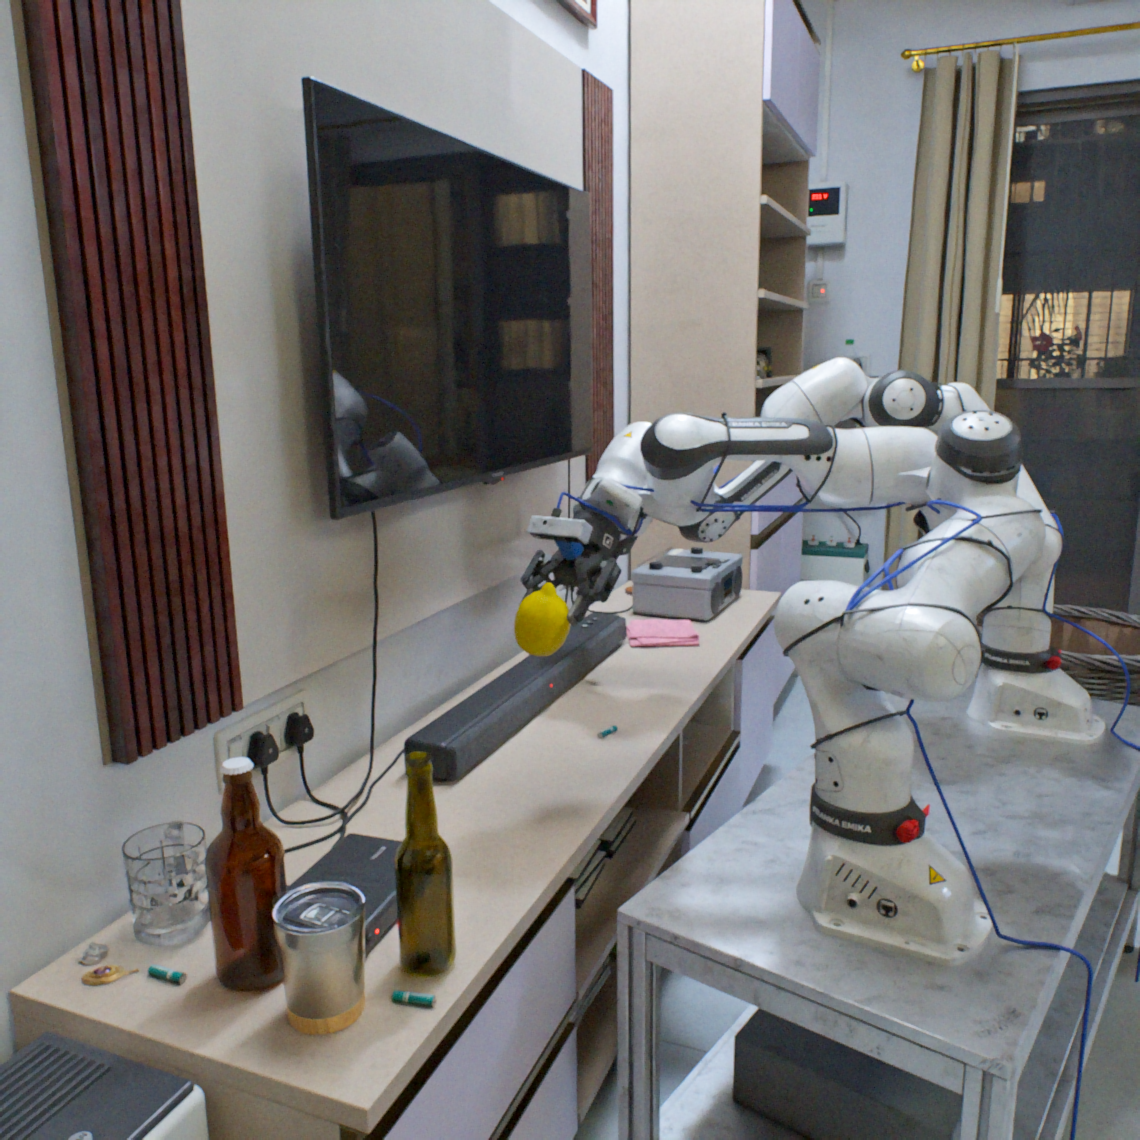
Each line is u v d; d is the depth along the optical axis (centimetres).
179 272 110.8
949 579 109.1
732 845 131.3
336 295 127.0
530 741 159.8
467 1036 101.2
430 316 149.2
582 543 129.6
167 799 118.0
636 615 237.3
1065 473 391.6
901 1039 96.5
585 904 153.9
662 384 261.1
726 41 237.7
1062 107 366.0
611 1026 154.9
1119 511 386.5
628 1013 118.7
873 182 384.3
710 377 255.7
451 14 162.6
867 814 109.8
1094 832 133.5
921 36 367.9
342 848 118.2
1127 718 174.8
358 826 131.4
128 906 113.4
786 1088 125.1
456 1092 99.7
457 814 134.4
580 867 159.2
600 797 139.0
